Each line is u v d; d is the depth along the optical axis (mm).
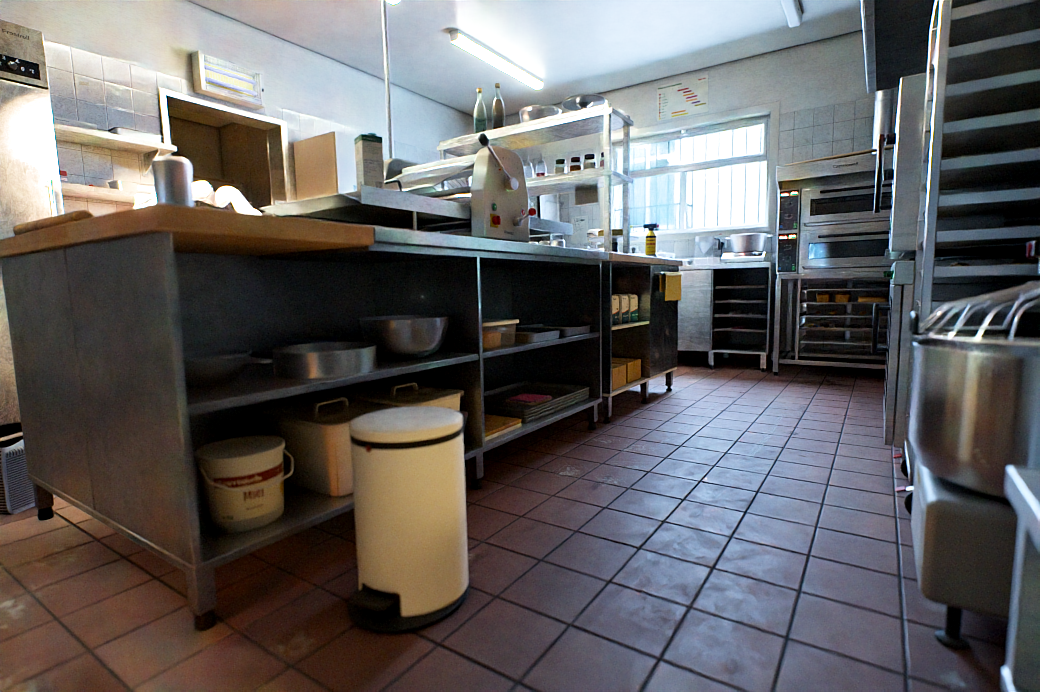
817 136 4525
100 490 1366
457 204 1906
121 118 3382
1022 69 1559
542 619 1169
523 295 2903
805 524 1607
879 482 1929
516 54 4606
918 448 1140
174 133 5327
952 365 1039
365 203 1569
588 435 2613
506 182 2011
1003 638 1078
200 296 1595
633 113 5393
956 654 1035
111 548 1539
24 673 1031
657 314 3316
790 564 1378
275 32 4136
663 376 4270
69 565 1443
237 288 1686
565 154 5863
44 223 1443
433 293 1961
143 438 1181
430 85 5267
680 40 4401
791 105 4611
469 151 3309
